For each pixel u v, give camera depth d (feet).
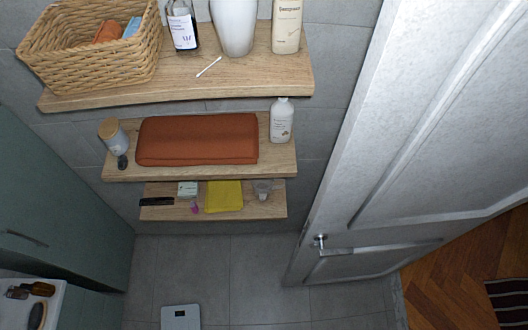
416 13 0.817
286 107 2.403
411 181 1.847
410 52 0.955
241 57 1.856
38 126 2.929
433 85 1.093
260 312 5.601
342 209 2.238
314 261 3.805
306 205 5.190
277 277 5.950
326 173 1.934
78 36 1.924
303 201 5.031
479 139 1.422
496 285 5.683
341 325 5.455
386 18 0.908
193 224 5.831
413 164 1.646
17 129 2.727
